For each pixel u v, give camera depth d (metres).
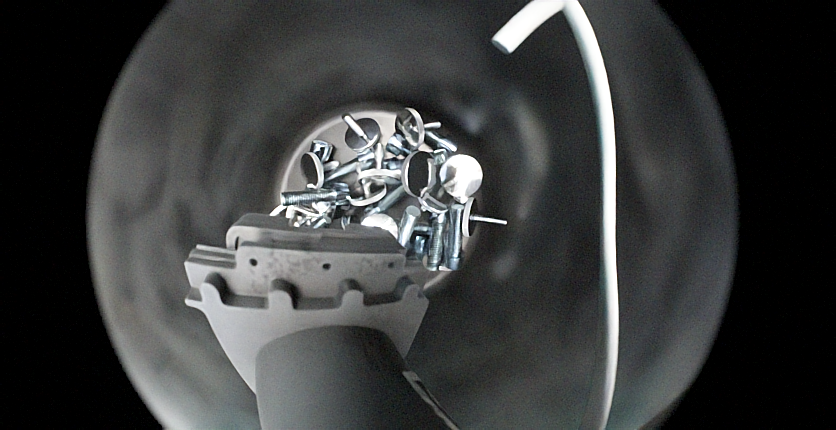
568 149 0.058
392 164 0.135
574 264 0.070
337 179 0.141
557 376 0.054
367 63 0.080
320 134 0.142
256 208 0.127
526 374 0.070
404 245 0.154
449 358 0.117
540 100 0.054
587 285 0.060
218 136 0.062
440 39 0.054
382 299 0.055
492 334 0.110
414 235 0.174
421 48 0.063
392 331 0.060
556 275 0.082
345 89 0.106
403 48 0.066
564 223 0.076
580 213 0.064
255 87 0.060
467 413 0.072
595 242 0.057
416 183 0.111
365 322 0.051
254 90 0.061
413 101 0.122
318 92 0.098
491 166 0.125
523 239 0.111
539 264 0.096
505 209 0.128
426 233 0.158
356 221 0.147
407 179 0.105
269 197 0.142
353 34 0.055
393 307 0.055
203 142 0.053
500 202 0.132
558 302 0.076
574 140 0.052
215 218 0.083
